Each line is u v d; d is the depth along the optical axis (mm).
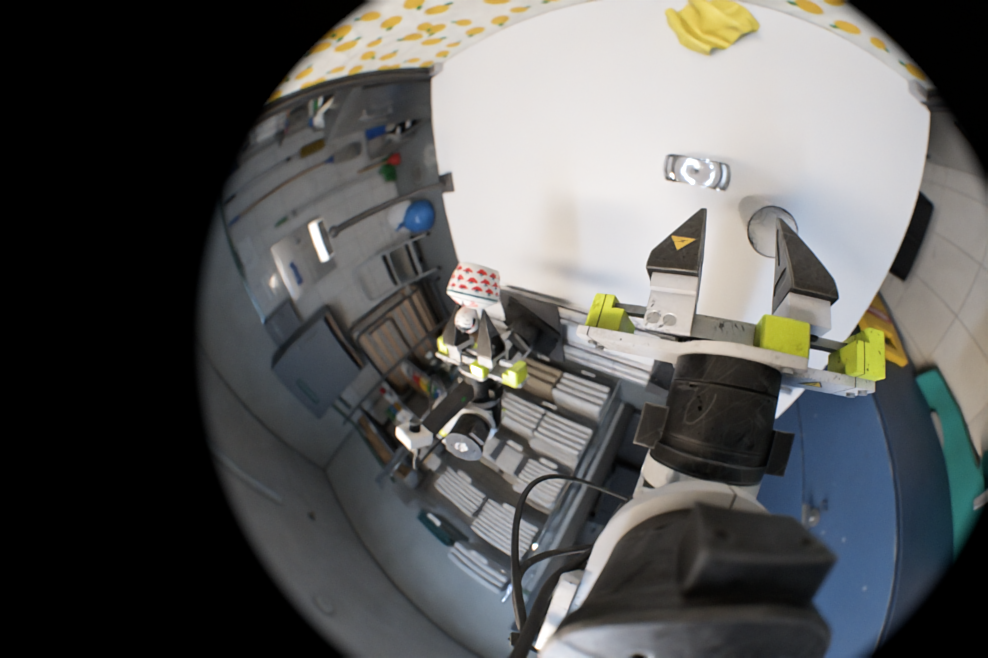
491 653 486
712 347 88
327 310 1093
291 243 651
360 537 829
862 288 270
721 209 326
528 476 1268
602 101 269
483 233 556
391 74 148
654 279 111
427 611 603
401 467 1247
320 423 1163
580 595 53
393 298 1856
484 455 1400
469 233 574
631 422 2382
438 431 243
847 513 234
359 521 936
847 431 352
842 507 258
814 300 81
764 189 273
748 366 81
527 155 377
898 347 370
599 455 1799
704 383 87
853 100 93
